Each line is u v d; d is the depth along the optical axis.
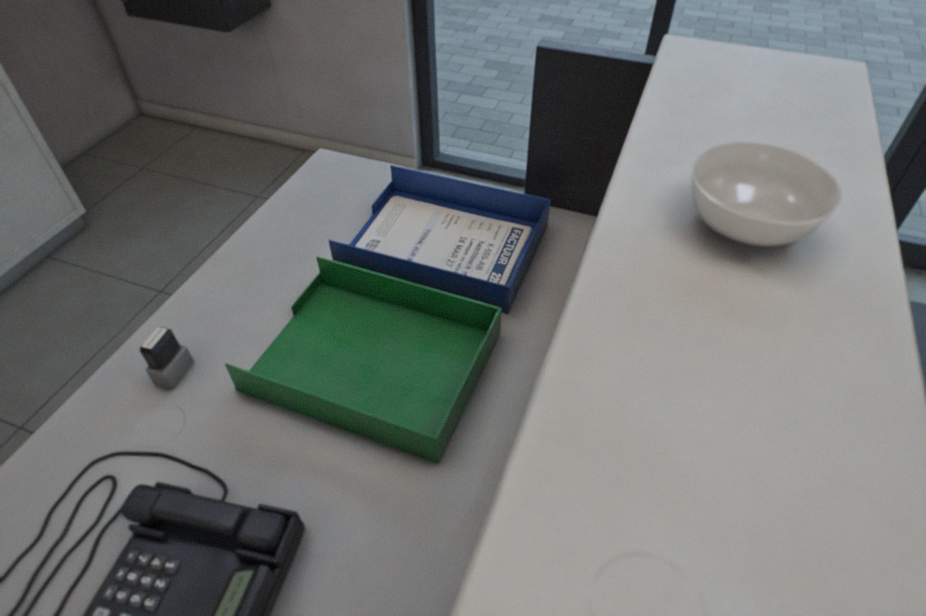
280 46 2.434
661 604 0.376
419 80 2.376
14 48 2.357
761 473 0.437
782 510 0.418
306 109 2.611
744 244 0.612
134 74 2.838
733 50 0.925
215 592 0.687
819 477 0.435
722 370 0.502
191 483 0.812
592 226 1.185
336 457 0.838
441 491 0.803
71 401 0.904
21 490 0.805
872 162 0.713
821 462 0.443
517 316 1.020
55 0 2.457
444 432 0.812
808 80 0.857
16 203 2.050
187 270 2.202
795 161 0.627
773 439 0.457
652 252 0.604
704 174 0.641
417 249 1.128
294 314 1.015
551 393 0.486
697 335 0.528
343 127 2.606
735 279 0.577
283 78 2.540
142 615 0.670
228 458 0.837
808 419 0.469
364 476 0.818
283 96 2.607
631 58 0.975
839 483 0.432
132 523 0.774
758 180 0.653
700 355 0.513
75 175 2.621
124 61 2.803
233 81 2.650
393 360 0.951
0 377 1.869
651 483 0.432
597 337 0.527
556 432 0.461
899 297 0.560
